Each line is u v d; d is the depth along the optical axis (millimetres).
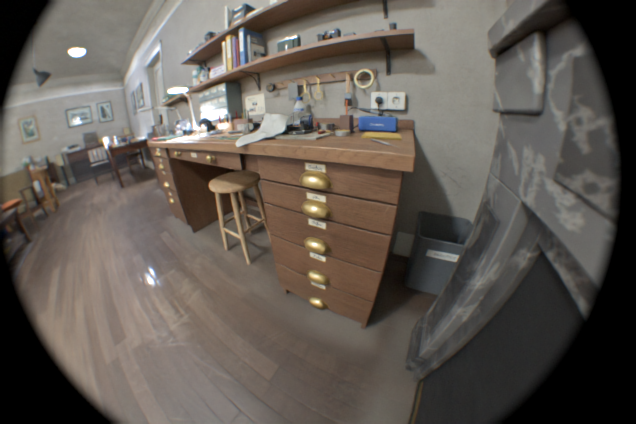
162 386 352
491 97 564
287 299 815
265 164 574
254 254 1136
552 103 120
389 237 429
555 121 118
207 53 1259
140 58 2448
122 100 3856
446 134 732
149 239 1219
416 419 254
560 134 111
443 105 698
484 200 327
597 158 59
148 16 1781
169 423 240
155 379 367
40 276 556
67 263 768
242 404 361
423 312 657
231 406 348
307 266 638
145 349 467
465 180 739
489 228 271
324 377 464
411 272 769
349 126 651
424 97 733
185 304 736
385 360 495
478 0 431
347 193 454
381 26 706
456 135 707
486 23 457
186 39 1505
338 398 388
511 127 229
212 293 825
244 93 1304
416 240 762
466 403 151
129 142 2470
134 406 245
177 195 1205
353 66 854
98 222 1383
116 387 276
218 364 489
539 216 141
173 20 1550
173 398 325
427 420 213
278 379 458
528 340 112
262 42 1026
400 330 602
